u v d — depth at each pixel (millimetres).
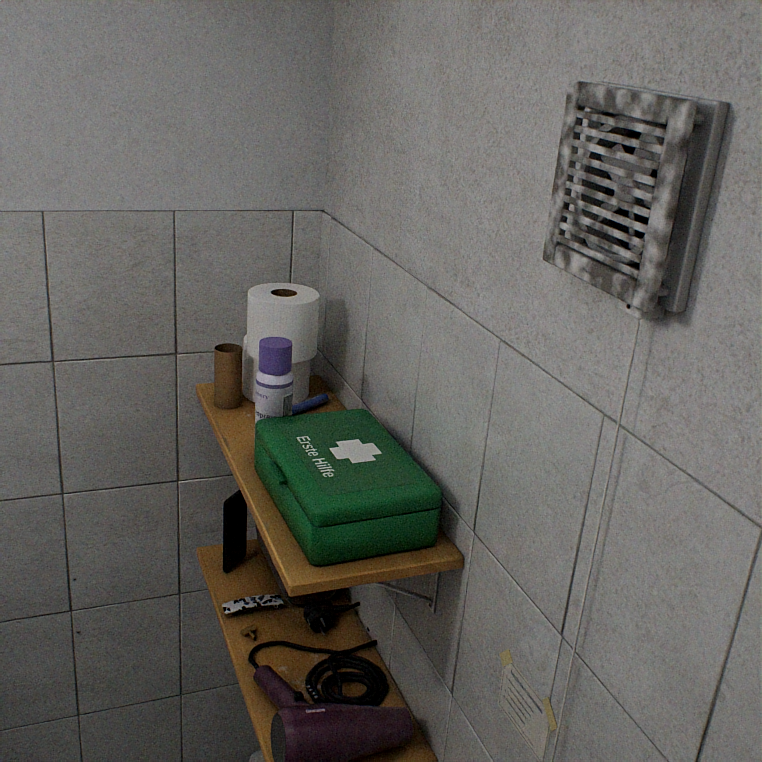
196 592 1737
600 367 815
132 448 1570
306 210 1520
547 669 933
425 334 1160
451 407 1103
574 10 812
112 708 1772
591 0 787
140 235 1432
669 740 752
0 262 1370
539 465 917
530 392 923
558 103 847
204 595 1746
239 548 1600
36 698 1696
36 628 1638
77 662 1698
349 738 1166
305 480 1080
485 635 1062
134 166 1393
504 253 964
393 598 1341
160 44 1339
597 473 822
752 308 637
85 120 1342
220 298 1522
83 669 1709
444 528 1149
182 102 1383
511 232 946
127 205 1412
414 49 1141
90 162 1367
